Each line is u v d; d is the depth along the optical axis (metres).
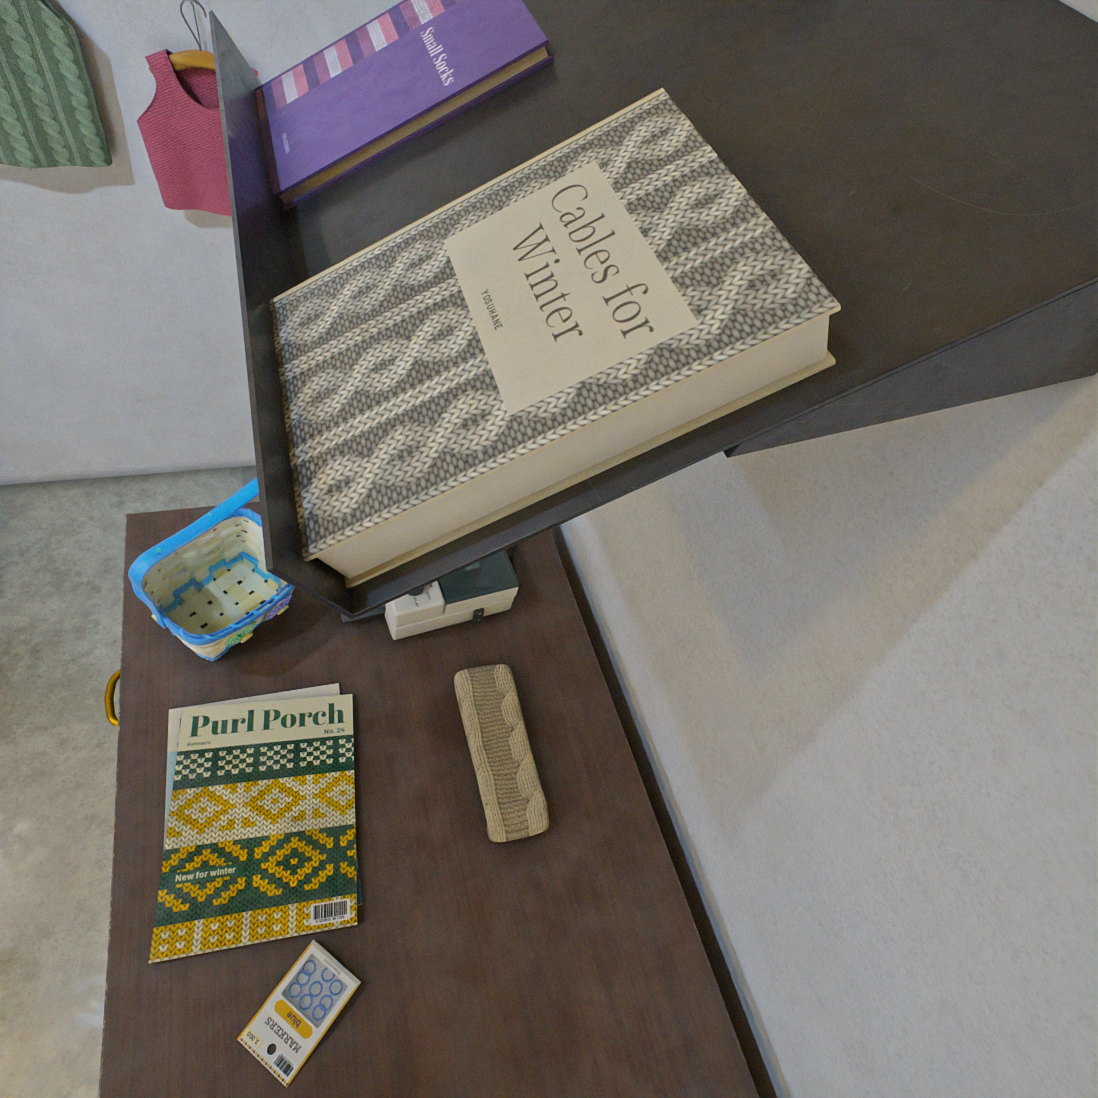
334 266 0.448
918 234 0.360
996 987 0.518
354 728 0.900
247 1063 0.686
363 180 0.559
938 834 0.547
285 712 0.881
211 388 2.054
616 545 1.043
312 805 0.824
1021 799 0.478
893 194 0.376
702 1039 0.780
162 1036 0.684
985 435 0.468
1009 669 0.473
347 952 0.755
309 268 0.530
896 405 0.361
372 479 0.354
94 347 1.836
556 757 0.936
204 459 2.281
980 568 0.483
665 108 0.407
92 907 1.559
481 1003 0.754
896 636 0.561
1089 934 0.448
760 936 0.806
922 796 0.557
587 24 0.549
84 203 1.545
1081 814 0.441
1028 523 0.448
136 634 0.911
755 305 0.322
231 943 0.728
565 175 0.410
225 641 0.852
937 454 0.504
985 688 0.492
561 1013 0.765
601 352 0.341
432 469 0.344
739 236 0.344
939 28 0.419
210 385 2.044
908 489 0.532
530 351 0.357
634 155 0.398
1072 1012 0.467
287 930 0.745
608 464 0.358
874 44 0.432
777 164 0.415
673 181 0.377
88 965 1.500
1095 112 0.357
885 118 0.402
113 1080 0.660
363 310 0.418
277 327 0.439
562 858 0.861
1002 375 0.368
